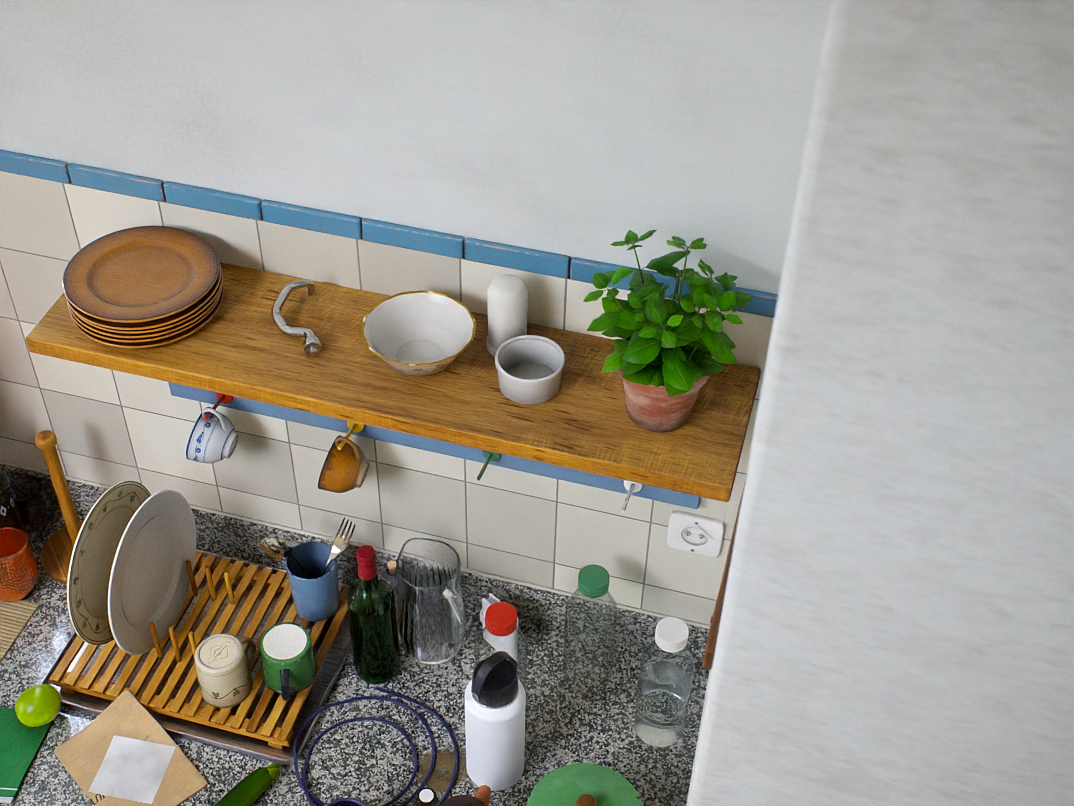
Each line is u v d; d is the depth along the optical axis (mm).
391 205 1900
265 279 2023
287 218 1953
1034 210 797
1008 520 961
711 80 1638
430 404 1839
